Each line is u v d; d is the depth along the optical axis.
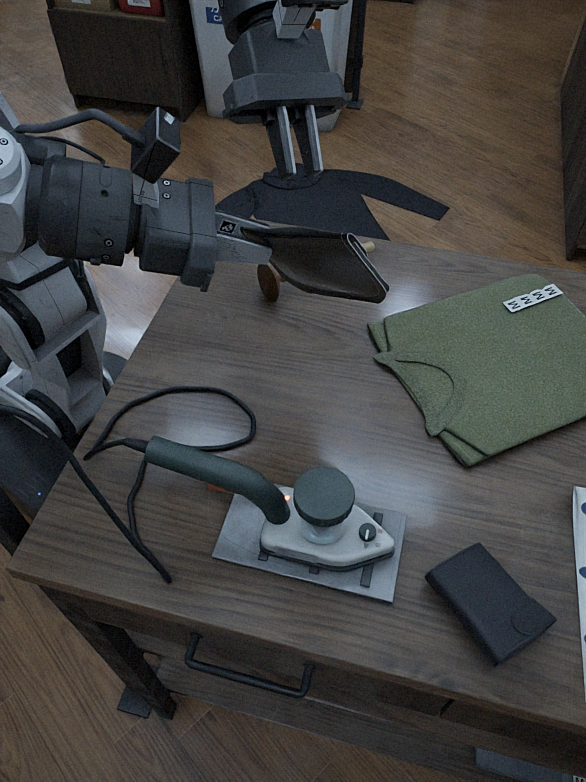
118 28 2.544
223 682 1.170
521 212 2.378
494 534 0.645
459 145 2.699
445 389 0.764
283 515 0.603
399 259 0.936
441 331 0.822
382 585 0.602
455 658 0.565
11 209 0.491
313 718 1.132
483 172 2.559
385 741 1.108
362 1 2.581
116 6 2.574
